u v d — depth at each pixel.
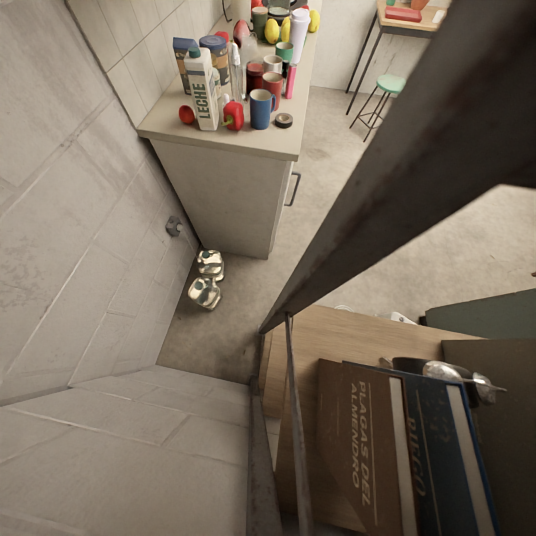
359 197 0.091
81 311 0.599
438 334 0.391
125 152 0.651
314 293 0.216
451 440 0.158
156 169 0.825
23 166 0.404
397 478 0.151
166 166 0.796
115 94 0.578
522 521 0.237
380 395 0.186
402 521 0.143
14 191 0.398
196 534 0.239
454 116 0.050
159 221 0.918
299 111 0.742
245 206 0.933
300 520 0.128
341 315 0.400
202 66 0.516
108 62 0.526
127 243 0.740
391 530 0.147
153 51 0.674
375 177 0.079
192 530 0.243
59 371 0.568
